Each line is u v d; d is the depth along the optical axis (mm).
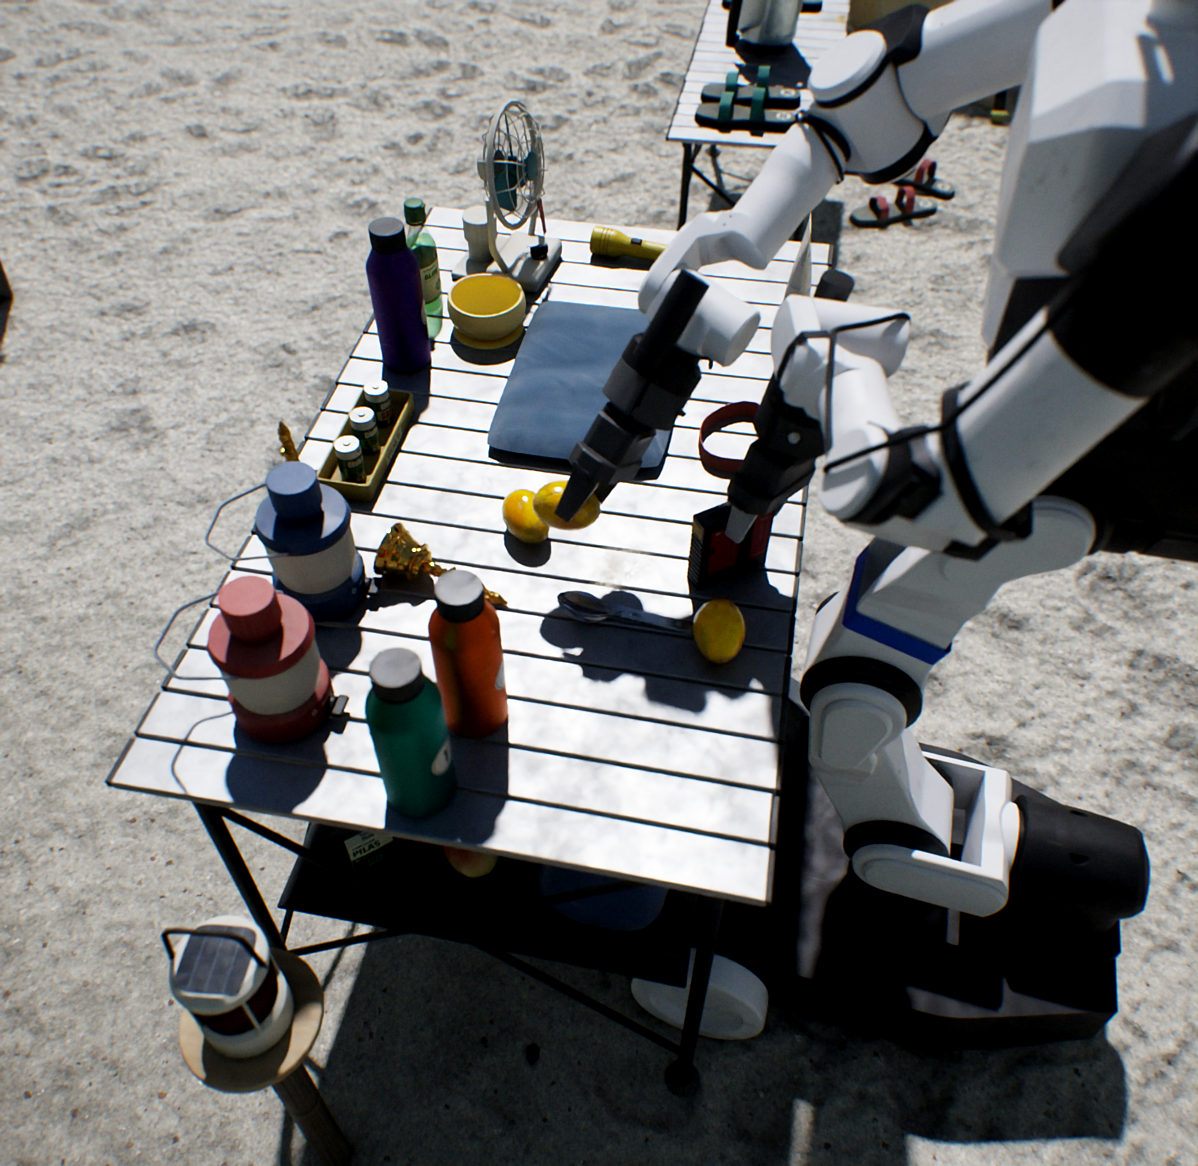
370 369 1605
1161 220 632
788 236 1130
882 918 1611
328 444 1494
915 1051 1653
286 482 1167
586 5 4264
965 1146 1568
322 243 3176
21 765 2009
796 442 1114
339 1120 1598
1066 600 2238
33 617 2244
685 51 3984
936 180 3311
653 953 1444
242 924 1077
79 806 1950
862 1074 1632
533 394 1516
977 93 1054
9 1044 1680
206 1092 1628
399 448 1487
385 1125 1593
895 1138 1575
